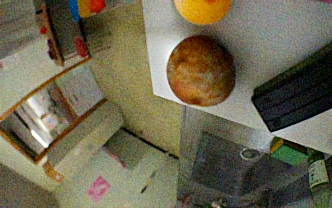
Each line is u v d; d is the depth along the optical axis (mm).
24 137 2306
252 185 501
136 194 1942
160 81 250
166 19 167
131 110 2376
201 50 128
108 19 1347
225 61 142
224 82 133
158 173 2271
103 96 2718
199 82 134
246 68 149
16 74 981
